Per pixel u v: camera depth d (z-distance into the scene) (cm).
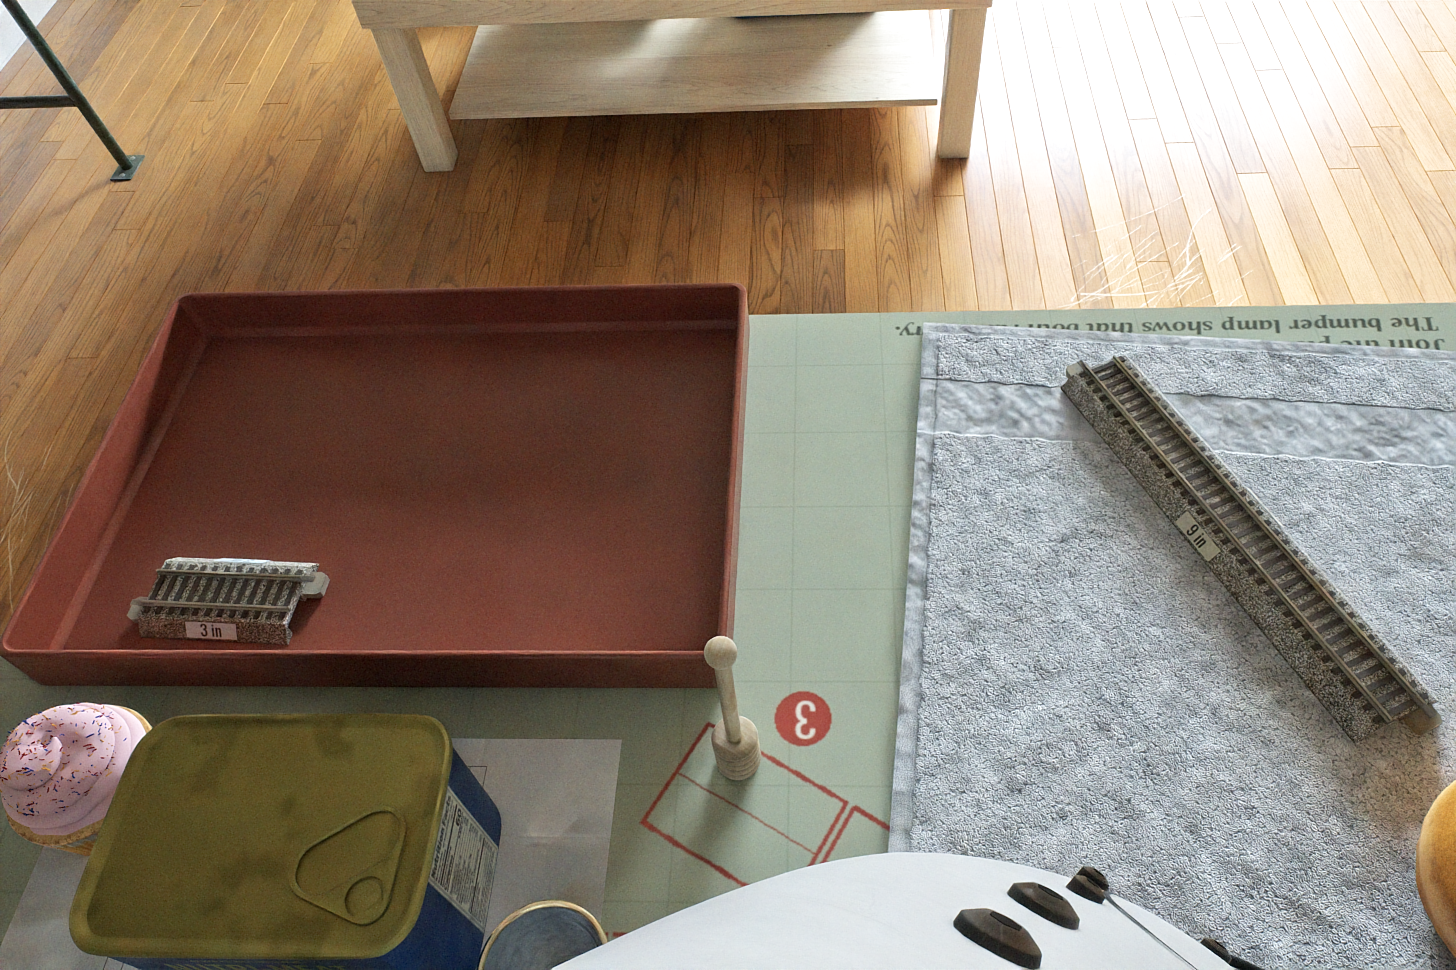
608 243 196.6
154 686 51.0
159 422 60.2
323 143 220.1
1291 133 205.0
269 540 55.3
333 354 63.2
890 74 207.5
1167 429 55.1
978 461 55.8
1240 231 189.3
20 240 206.4
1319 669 46.8
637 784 46.8
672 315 62.5
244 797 38.5
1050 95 216.5
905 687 48.4
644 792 46.5
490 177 210.3
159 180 215.5
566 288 61.1
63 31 252.6
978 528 53.3
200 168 217.2
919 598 51.1
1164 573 51.2
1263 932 41.4
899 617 51.0
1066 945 7.7
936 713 47.5
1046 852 43.6
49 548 51.9
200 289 195.0
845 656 49.9
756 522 54.8
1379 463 54.3
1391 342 59.8
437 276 193.7
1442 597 49.6
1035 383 58.8
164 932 35.7
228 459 58.7
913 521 53.8
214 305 62.9
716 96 206.2
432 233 201.0
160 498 57.3
